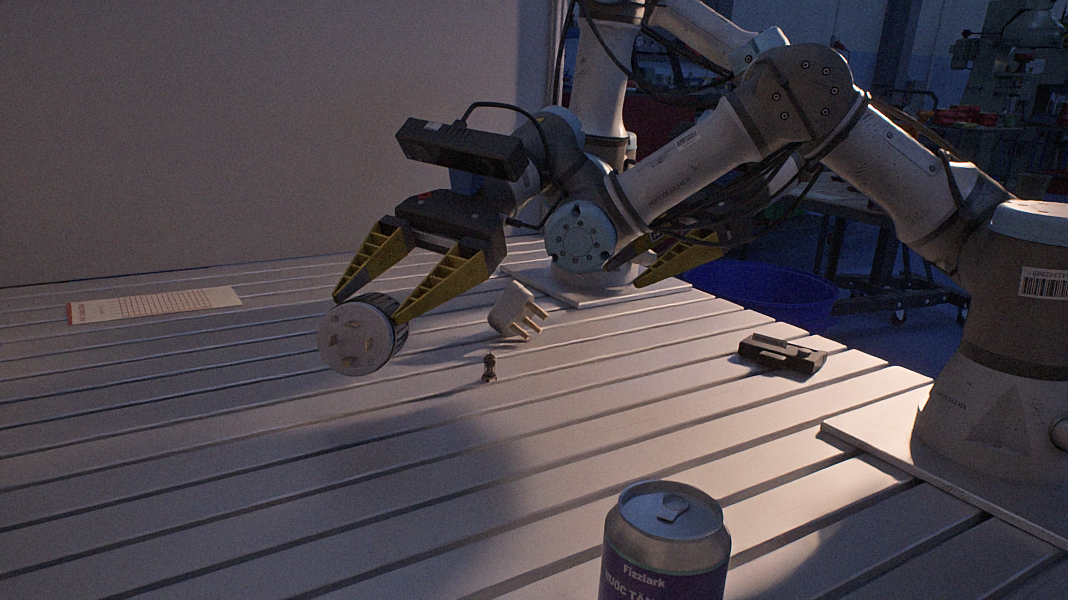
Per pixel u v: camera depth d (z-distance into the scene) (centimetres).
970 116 727.8
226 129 103.9
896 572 49.6
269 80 104.9
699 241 73.4
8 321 84.7
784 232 432.2
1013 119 703.3
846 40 844.6
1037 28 700.5
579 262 65.2
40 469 56.6
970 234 65.4
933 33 930.1
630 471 60.0
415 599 45.0
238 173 106.6
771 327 94.6
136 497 54.2
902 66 867.2
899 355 312.8
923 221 68.6
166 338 82.9
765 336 84.2
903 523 54.9
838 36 827.8
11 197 93.2
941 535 54.5
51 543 48.5
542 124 75.2
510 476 58.9
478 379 75.5
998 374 60.0
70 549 48.0
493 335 87.4
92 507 52.8
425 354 81.1
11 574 46.2
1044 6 708.1
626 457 62.1
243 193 107.8
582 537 51.5
